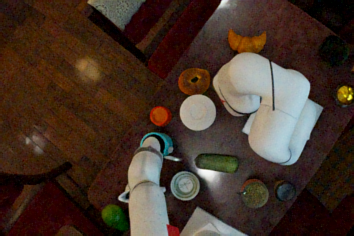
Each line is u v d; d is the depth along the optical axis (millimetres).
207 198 1043
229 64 589
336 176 1157
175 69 1083
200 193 1047
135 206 639
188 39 1317
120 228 1035
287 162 667
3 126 1897
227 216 1029
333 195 1171
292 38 1026
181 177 1050
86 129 1801
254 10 1052
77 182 1793
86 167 1789
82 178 1789
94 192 1105
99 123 1790
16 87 1895
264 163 1020
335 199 1168
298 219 1195
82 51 1832
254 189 917
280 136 557
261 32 1044
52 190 1416
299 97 556
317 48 1011
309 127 733
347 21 1601
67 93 1833
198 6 1320
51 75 1857
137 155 789
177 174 1039
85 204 1779
